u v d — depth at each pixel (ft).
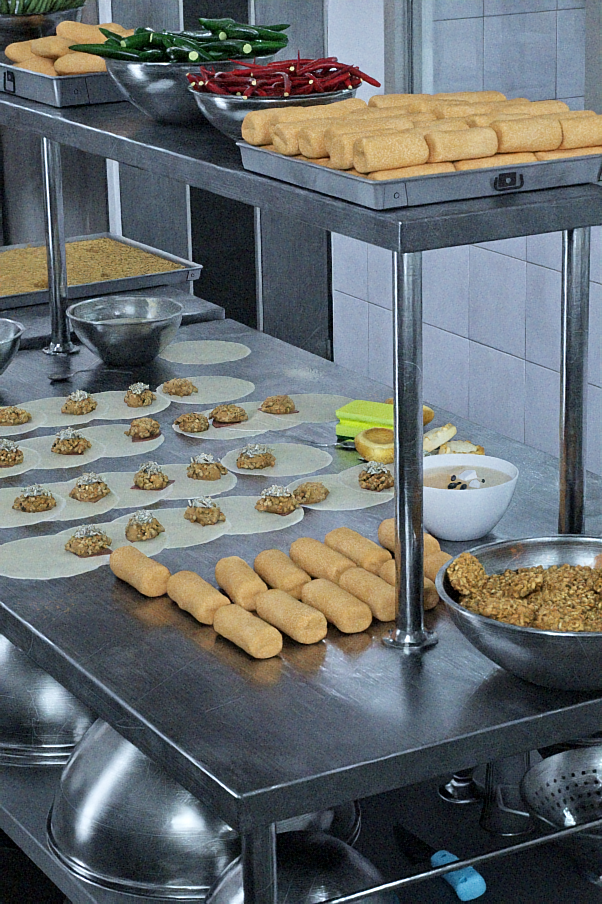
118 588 8.508
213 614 8.105
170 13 17.886
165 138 9.179
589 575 7.858
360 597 8.174
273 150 8.209
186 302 12.877
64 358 11.888
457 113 8.152
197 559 8.801
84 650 7.912
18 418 10.669
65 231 19.067
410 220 7.412
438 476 9.073
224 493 9.599
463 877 8.218
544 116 8.063
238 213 19.845
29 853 8.875
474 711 7.324
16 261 13.690
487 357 14.564
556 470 9.805
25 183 19.691
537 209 7.658
